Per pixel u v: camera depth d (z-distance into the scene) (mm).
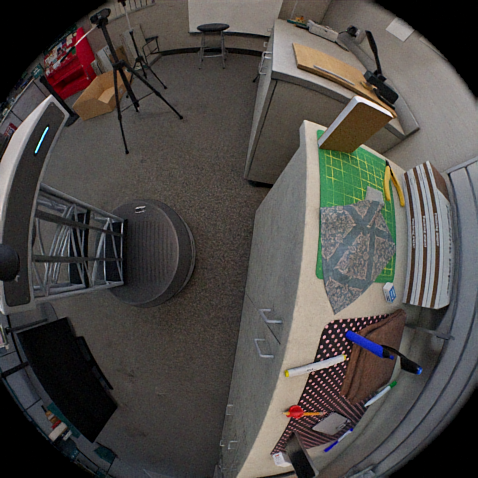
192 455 846
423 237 241
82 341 902
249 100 1240
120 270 723
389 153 464
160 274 766
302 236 270
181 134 1149
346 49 416
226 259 1102
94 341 934
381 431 161
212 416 968
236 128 1195
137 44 792
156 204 813
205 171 1139
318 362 240
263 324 496
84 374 727
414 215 272
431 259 212
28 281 109
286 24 400
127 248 759
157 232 781
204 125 1173
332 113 413
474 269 114
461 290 150
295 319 250
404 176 297
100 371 890
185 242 842
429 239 222
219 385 1012
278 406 232
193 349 1026
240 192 1149
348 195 276
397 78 250
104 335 955
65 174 1014
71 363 662
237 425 489
